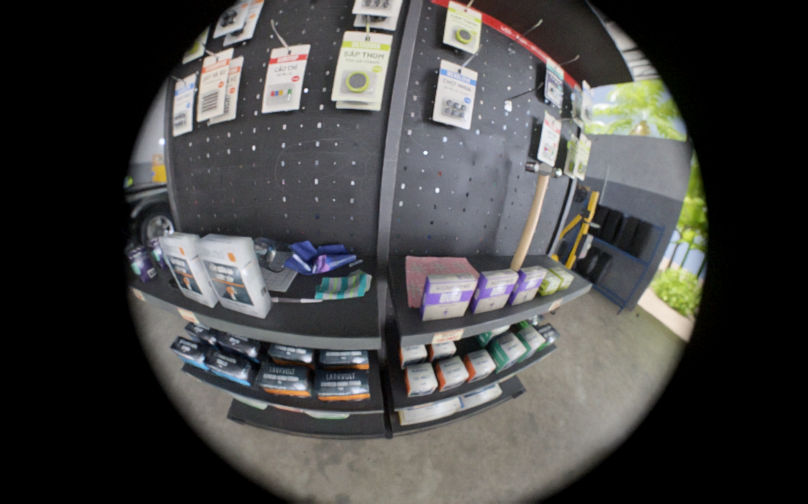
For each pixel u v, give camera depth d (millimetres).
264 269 334
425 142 406
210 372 209
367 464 344
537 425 483
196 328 249
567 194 590
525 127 433
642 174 1127
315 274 372
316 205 409
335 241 463
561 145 487
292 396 294
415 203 470
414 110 364
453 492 223
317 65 254
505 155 464
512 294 354
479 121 404
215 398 304
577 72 308
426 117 377
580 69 284
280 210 387
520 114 411
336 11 181
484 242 583
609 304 1521
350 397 327
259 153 309
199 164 244
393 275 426
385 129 371
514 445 408
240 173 310
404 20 234
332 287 336
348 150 373
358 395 329
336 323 257
